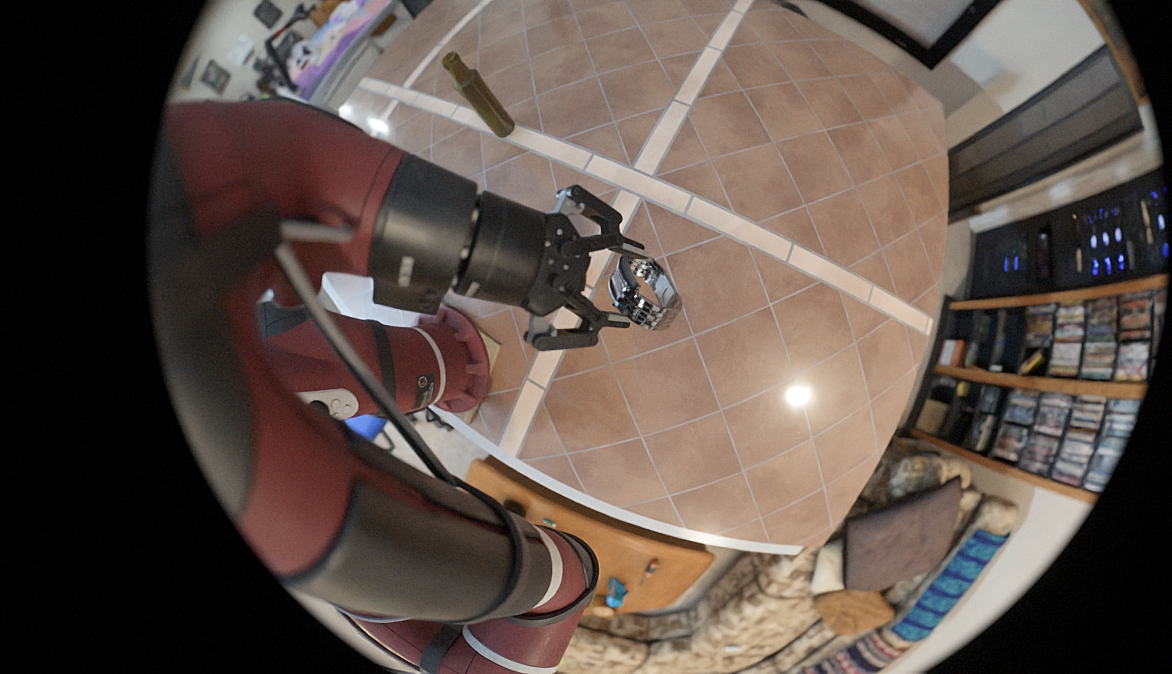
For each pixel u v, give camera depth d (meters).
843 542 0.542
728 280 0.470
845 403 0.421
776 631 0.505
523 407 0.421
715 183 0.505
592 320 0.233
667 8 0.613
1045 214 0.763
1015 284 0.933
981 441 0.639
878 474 0.733
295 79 0.863
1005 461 0.467
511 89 0.554
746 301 0.463
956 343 1.123
